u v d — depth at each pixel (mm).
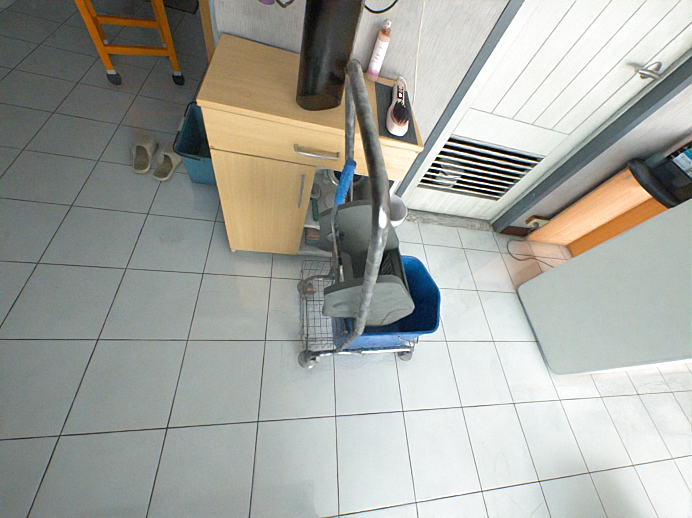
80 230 1149
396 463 1034
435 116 1109
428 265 1574
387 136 769
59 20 1775
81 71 1603
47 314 973
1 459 776
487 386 1294
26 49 1573
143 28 1976
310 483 935
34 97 1422
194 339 1060
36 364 898
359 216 697
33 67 1521
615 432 1355
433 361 1283
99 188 1266
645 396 1521
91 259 1104
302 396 1061
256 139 747
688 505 1266
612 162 1387
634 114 1175
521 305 1613
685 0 896
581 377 1468
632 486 1239
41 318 963
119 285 1084
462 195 1675
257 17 801
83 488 790
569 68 1062
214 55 744
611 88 1142
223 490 867
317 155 766
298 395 1059
